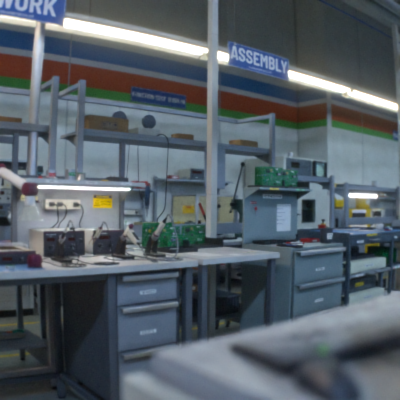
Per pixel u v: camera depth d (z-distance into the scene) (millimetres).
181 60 6806
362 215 5134
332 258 3125
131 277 2219
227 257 2566
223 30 7311
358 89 6457
